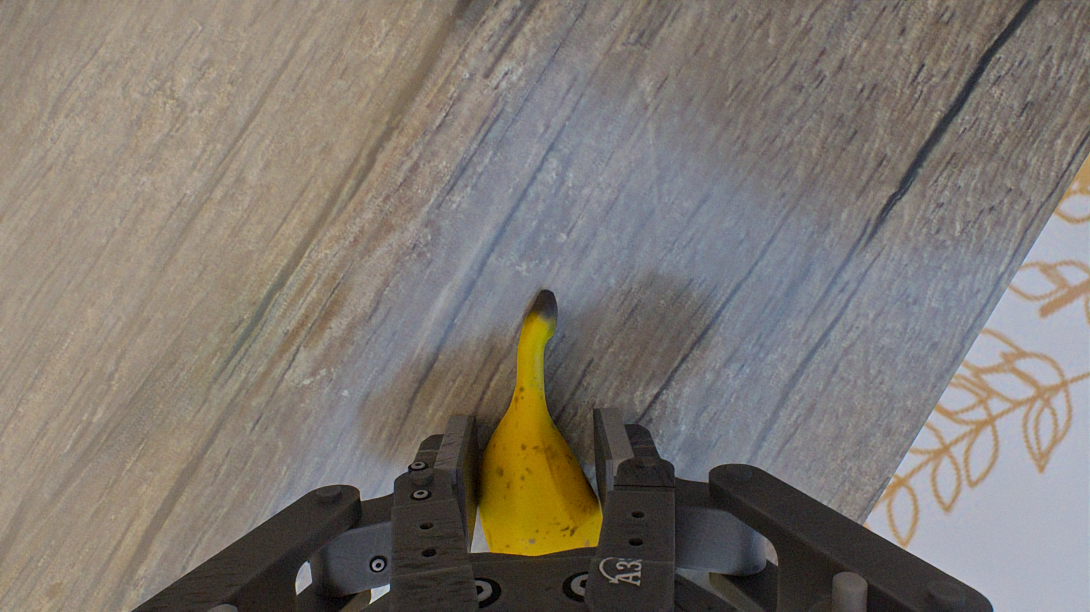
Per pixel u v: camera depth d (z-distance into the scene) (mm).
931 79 205
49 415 202
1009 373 214
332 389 205
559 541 177
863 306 209
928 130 206
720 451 210
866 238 208
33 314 200
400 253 203
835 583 113
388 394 205
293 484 206
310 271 202
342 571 148
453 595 102
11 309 199
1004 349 213
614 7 200
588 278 205
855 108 205
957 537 216
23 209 198
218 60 197
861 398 211
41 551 204
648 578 103
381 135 200
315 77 198
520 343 190
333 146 200
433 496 148
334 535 143
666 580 102
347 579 149
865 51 204
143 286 200
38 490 203
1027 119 207
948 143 207
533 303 205
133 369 202
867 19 203
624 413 208
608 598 99
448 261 203
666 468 155
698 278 207
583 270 205
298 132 199
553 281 205
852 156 206
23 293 199
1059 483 217
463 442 178
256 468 205
